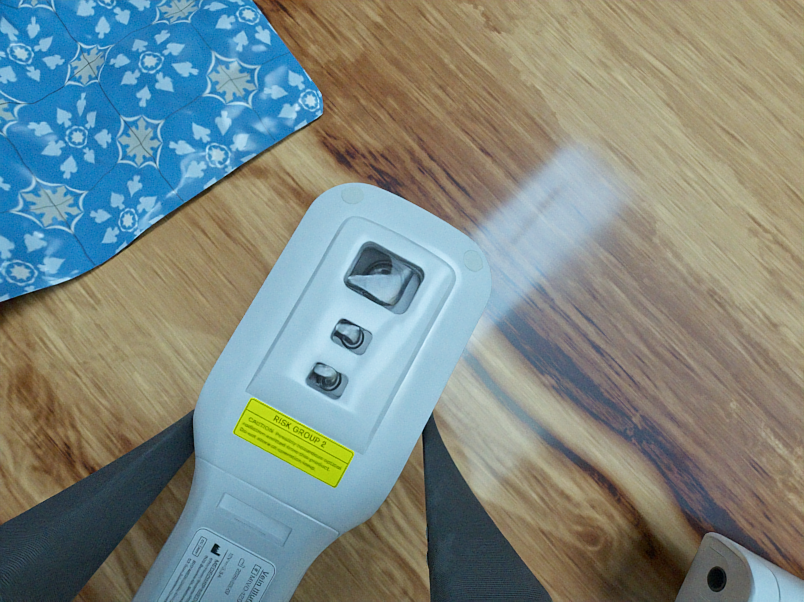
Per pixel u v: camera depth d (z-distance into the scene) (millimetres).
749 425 167
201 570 117
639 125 180
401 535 162
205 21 172
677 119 180
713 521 163
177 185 168
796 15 185
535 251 174
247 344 113
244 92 172
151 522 162
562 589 160
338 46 183
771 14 185
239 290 171
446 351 118
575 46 183
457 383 168
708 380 169
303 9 184
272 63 174
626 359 169
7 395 167
